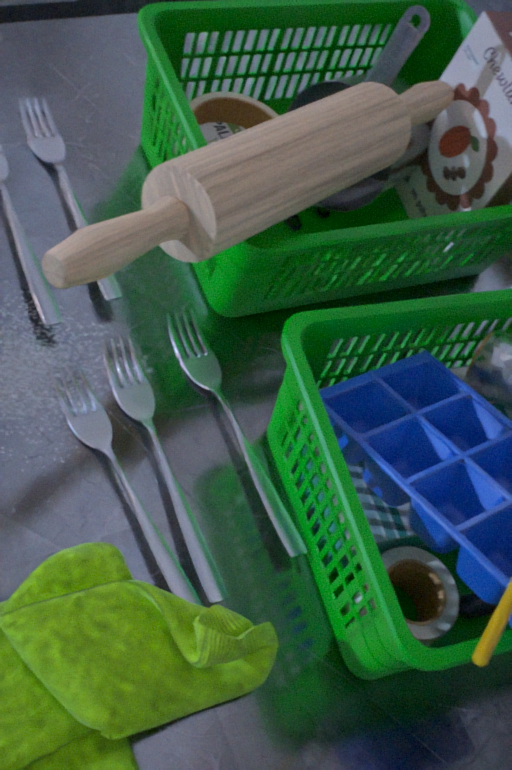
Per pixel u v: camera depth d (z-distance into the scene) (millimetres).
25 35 839
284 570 661
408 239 724
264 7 764
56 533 630
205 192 560
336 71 849
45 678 554
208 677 593
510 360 674
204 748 590
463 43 763
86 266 521
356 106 665
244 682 598
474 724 645
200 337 733
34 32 844
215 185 565
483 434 651
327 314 630
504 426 637
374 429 611
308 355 652
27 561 616
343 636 628
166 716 571
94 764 561
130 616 590
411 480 582
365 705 631
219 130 793
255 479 676
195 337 735
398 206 856
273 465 699
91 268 523
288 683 624
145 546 643
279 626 641
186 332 735
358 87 691
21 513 631
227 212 569
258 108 782
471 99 760
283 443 677
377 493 612
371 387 651
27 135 783
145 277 749
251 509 677
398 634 534
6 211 744
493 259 820
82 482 653
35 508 635
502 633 552
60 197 764
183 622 584
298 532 662
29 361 686
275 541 670
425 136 801
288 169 606
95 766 561
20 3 859
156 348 720
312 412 590
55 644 558
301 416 630
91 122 811
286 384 644
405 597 672
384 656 578
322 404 594
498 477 643
